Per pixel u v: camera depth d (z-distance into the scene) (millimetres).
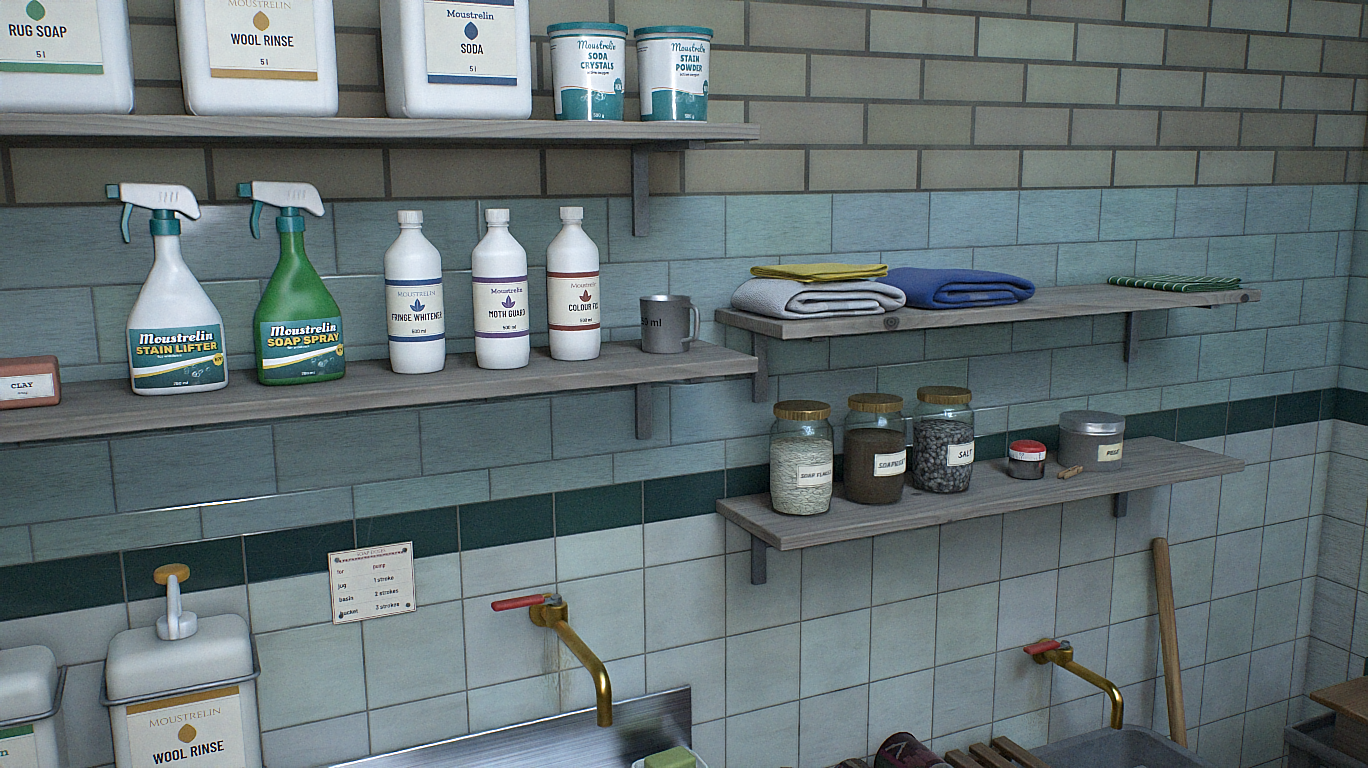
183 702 1380
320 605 1569
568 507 1708
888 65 1817
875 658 2024
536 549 1697
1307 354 2397
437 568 1634
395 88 1360
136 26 1349
